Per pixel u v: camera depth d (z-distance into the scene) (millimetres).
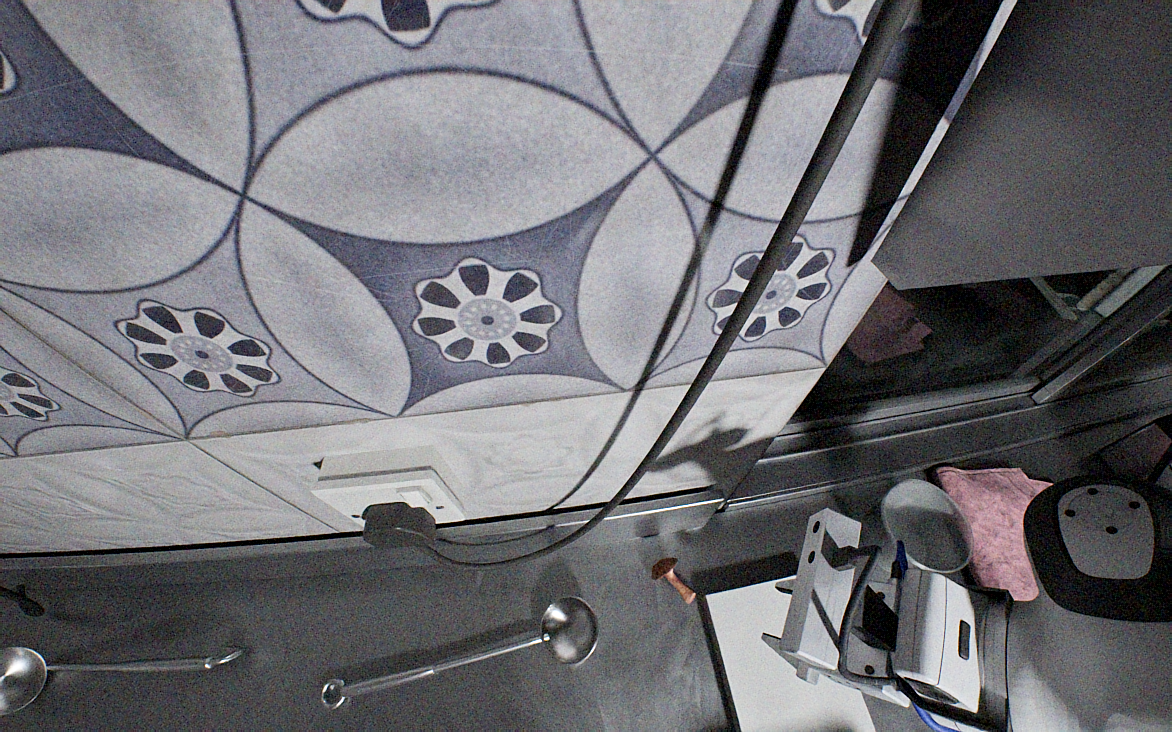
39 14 70
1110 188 87
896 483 524
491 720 356
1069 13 86
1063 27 89
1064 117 95
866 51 86
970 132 124
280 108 104
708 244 172
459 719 355
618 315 199
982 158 122
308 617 406
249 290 150
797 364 261
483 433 268
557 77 113
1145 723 126
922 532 478
